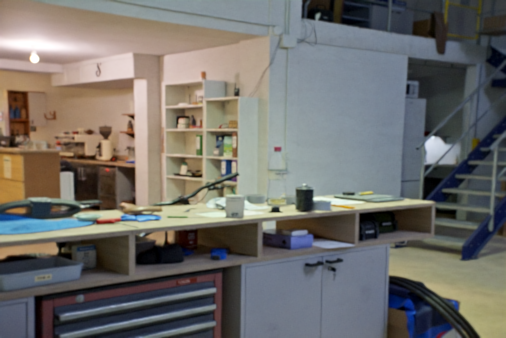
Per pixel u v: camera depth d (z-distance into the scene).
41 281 1.978
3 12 5.516
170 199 7.690
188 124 7.428
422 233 3.141
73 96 11.175
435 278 5.260
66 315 2.006
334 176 7.271
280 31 6.459
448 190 6.967
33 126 12.619
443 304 2.988
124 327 2.166
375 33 7.384
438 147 10.387
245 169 6.617
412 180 8.519
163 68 8.044
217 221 2.327
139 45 7.225
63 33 6.519
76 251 2.190
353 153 7.421
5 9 5.383
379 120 7.630
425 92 10.506
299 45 6.681
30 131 12.723
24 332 1.942
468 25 9.872
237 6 6.182
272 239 2.717
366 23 8.800
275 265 2.534
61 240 1.970
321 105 7.017
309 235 2.690
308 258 2.647
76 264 2.083
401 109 7.852
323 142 7.101
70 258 2.280
